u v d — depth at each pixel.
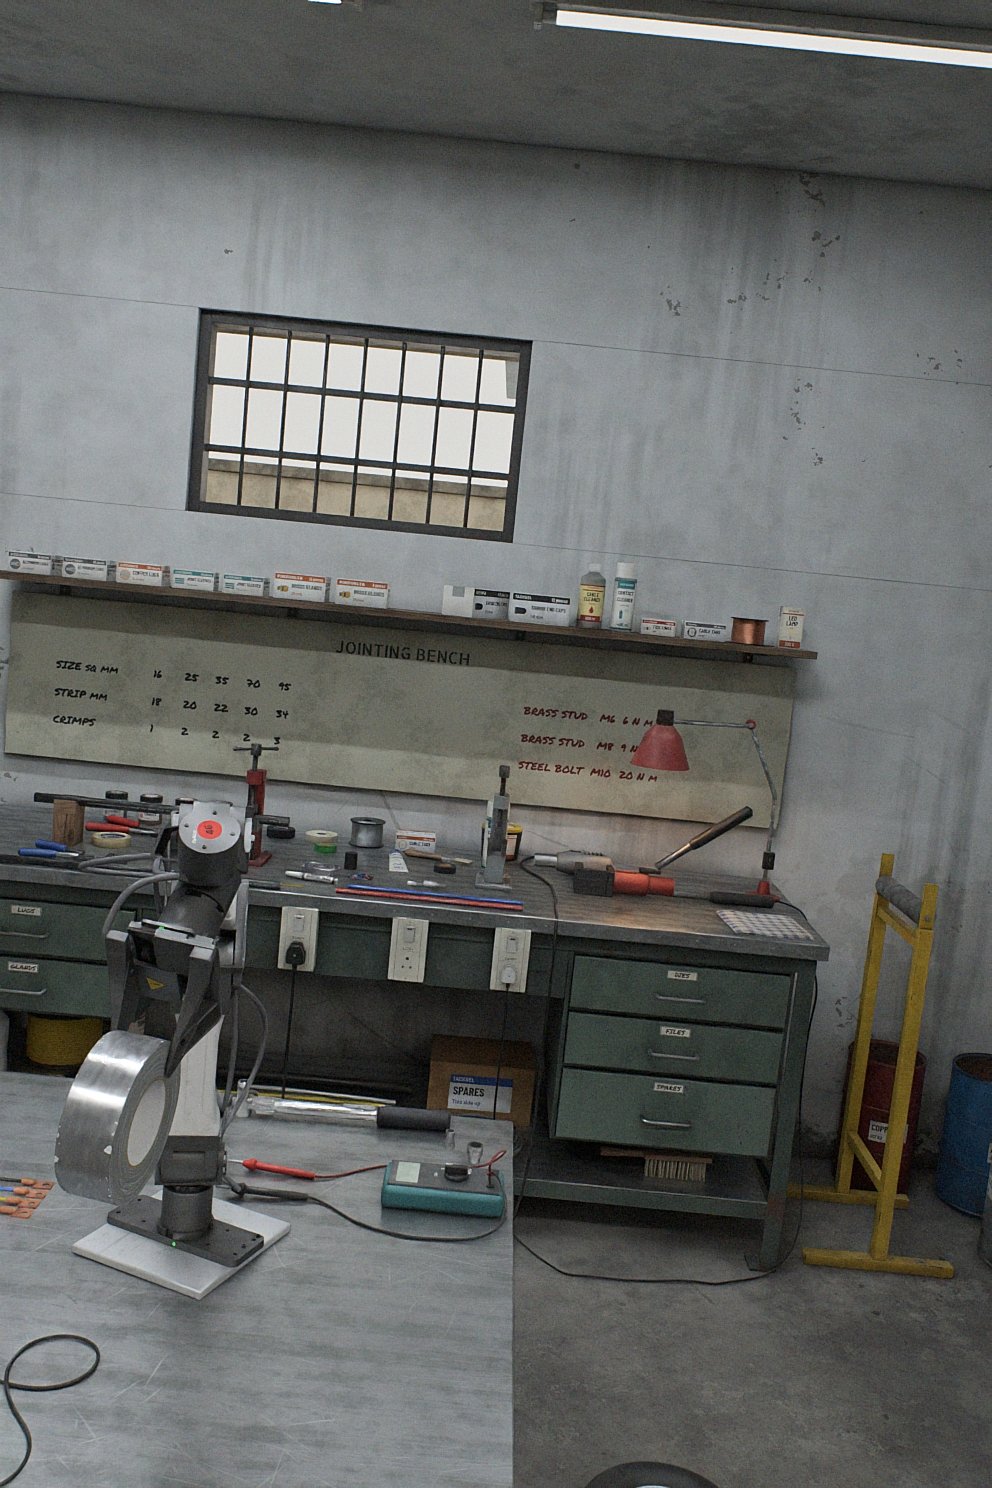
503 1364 1.410
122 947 1.148
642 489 3.796
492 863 3.434
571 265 3.718
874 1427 2.718
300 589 3.666
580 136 3.574
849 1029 3.997
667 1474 2.322
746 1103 3.250
